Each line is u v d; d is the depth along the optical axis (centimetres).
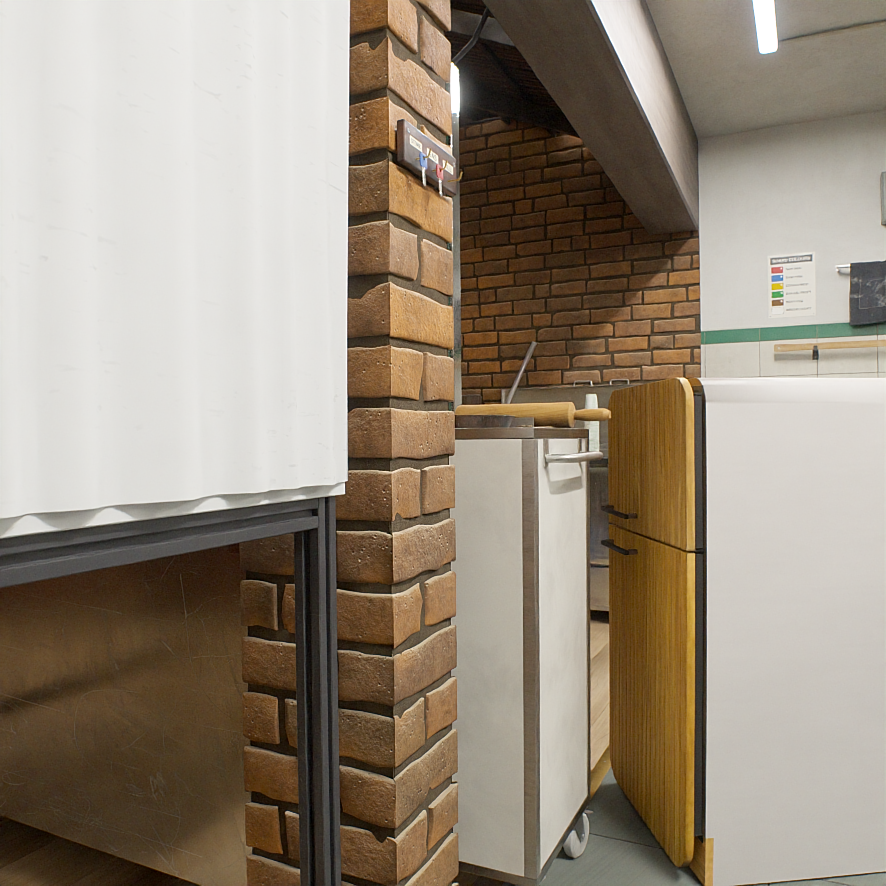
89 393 67.5
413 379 120.1
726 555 159.8
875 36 327.4
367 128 114.9
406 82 118.7
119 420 71.8
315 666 105.3
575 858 173.8
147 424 73.7
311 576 105.4
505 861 142.0
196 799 142.8
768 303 430.7
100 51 69.4
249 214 86.3
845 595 162.3
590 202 474.5
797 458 161.1
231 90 84.7
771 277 429.8
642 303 462.4
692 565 159.1
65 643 158.1
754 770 160.7
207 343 82.8
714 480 159.4
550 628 148.1
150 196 73.5
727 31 325.3
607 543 203.3
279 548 122.8
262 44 90.1
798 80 370.6
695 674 160.0
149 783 148.1
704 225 445.5
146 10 72.8
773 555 160.7
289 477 93.3
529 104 432.6
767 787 161.1
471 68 429.4
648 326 459.9
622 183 371.1
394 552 114.2
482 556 143.4
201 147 81.8
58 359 64.9
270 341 91.7
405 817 117.1
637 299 463.0
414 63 121.7
